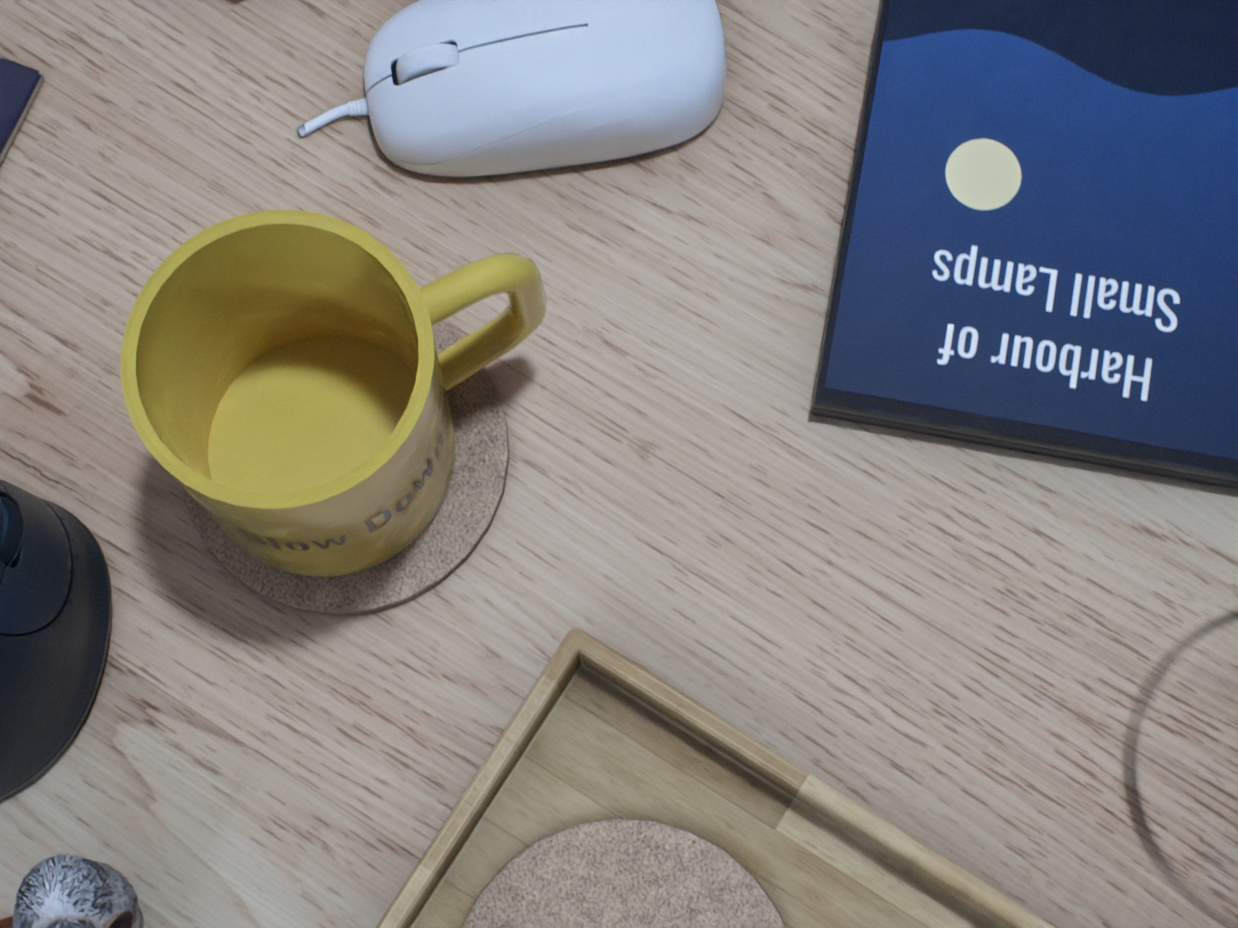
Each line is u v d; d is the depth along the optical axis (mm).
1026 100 681
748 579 657
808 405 671
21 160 693
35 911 593
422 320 572
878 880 628
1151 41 686
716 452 667
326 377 663
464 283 587
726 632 653
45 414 671
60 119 697
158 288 576
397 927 607
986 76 683
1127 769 641
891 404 656
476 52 665
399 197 689
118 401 672
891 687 648
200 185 691
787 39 703
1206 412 655
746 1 706
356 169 692
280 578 653
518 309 620
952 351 660
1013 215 671
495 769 618
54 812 640
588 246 685
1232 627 653
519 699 648
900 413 655
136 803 640
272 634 653
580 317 679
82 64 702
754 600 655
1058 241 669
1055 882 633
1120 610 654
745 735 621
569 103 662
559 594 656
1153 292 665
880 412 656
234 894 633
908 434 669
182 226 687
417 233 686
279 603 656
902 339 661
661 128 675
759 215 687
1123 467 662
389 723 646
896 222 671
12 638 606
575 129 668
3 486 625
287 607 655
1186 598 655
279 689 649
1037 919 607
